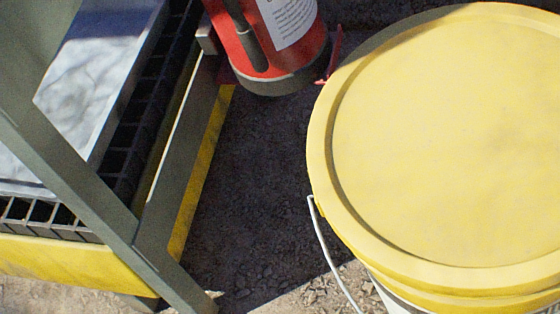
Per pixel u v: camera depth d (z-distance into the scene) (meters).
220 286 1.011
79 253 0.836
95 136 0.805
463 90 0.634
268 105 1.179
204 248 1.056
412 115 0.634
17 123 0.571
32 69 0.586
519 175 0.569
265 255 1.020
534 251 0.529
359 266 0.968
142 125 0.857
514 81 0.623
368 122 0.643
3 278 1.131
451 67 0.652
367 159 0.621
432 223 0.568
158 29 0.926
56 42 0.615
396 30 0.688
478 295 0.529
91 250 0.818
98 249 0.814
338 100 0.664
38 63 0.593
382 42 0.685
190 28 0.964
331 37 0.919
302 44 0.833
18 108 0.571
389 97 0.653
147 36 0.882
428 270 0.539
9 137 0.591
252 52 0.789
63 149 0.640
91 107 0.897
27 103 0.582
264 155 1.123
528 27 0.654
